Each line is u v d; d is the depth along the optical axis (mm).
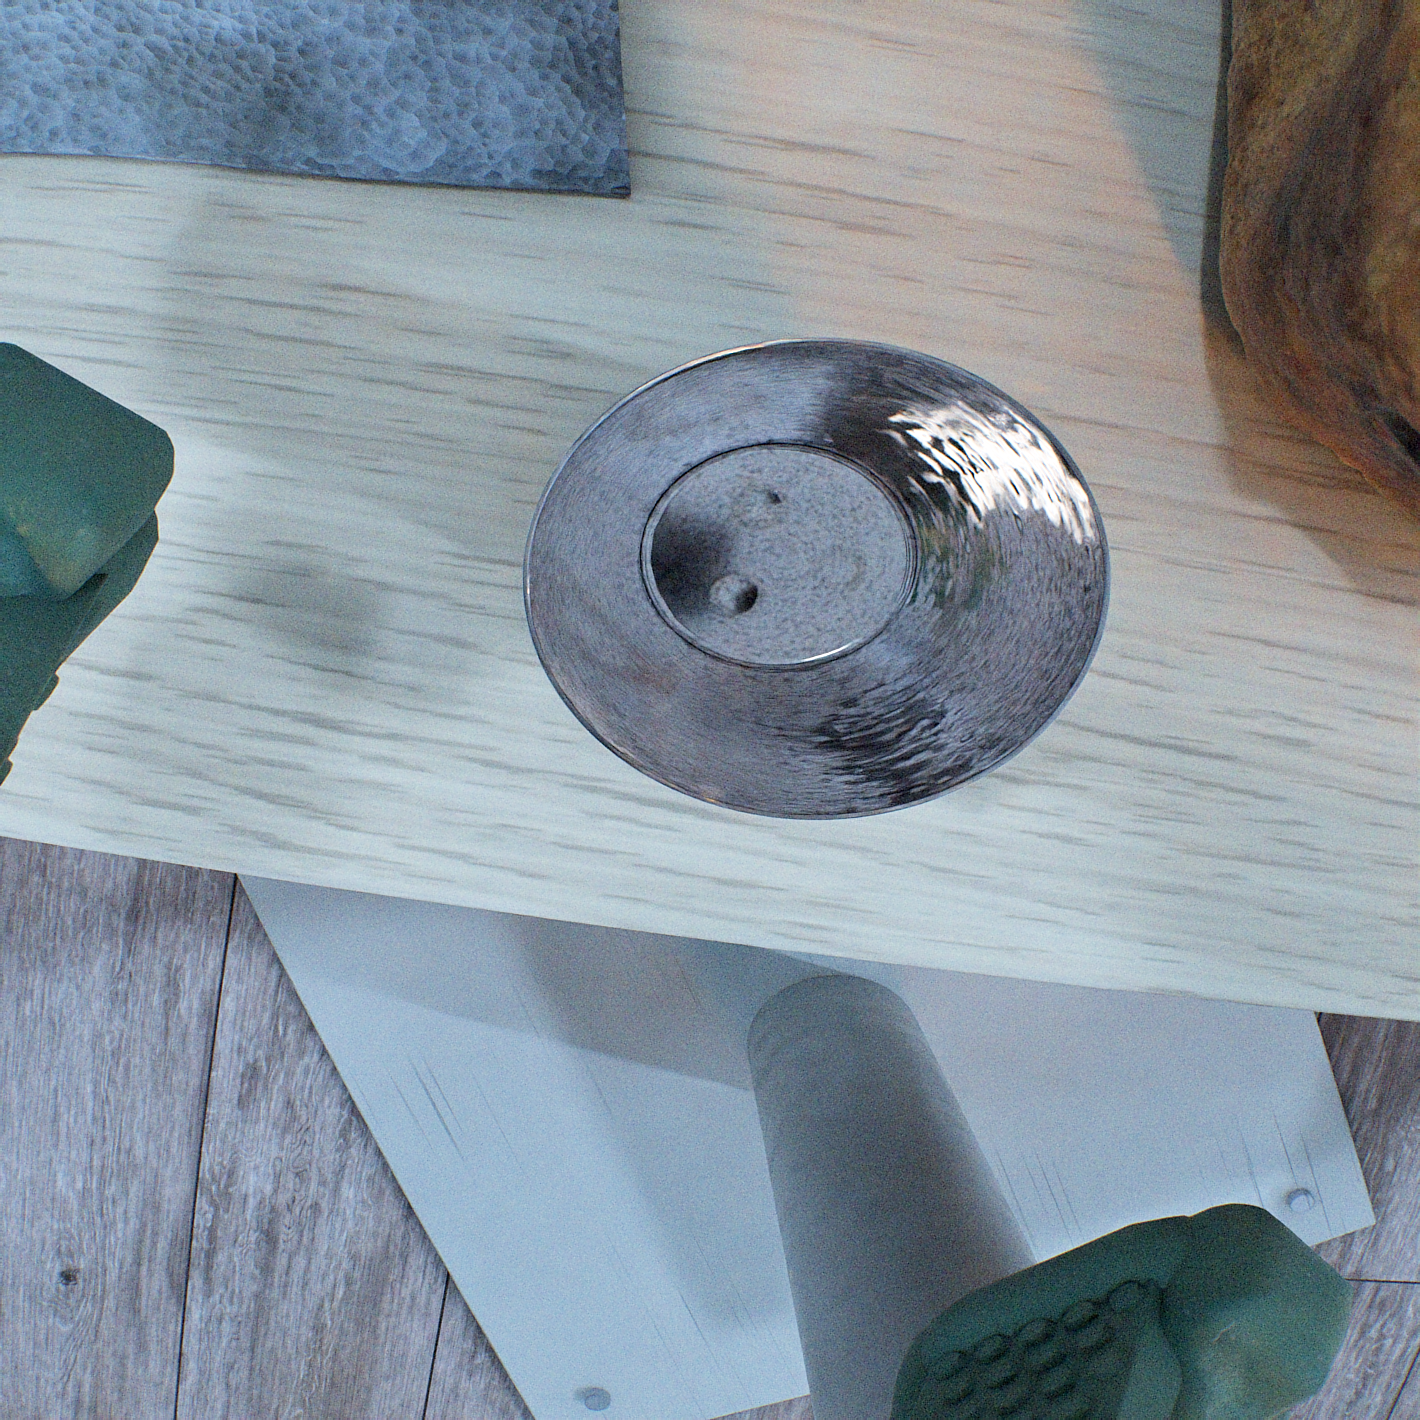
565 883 234
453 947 1164
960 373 146
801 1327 753
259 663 227
